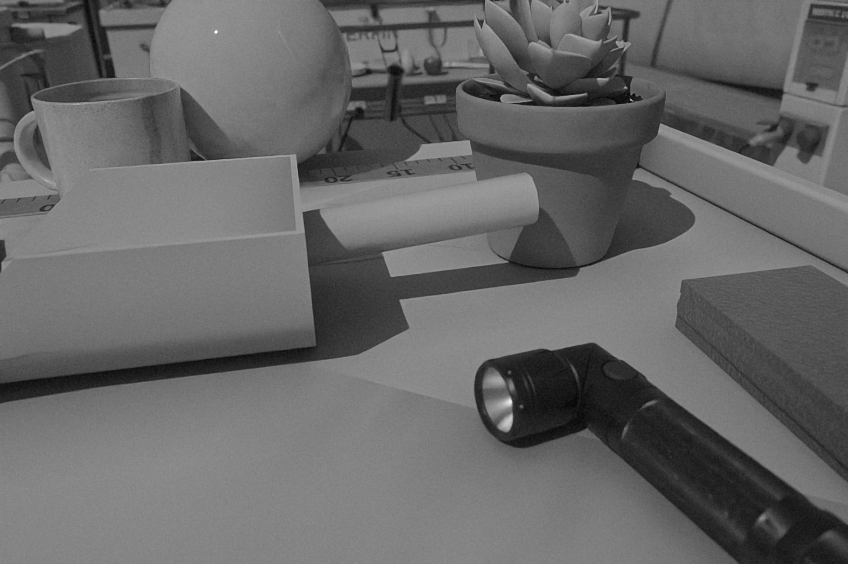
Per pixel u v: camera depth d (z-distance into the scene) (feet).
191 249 0.801
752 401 0.855
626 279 1.173
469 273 1.206
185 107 1.516
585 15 1.139
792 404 0.781
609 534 0.667
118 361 0.872
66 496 0.728
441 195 1.009
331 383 0.908
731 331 0.887
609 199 1.148
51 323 0.812
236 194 1.133
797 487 0.719
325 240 0.980
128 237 1.126
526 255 1.207
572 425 0.819
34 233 1.100
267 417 0.845
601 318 1.052
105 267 0.791
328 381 0.913
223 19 1.455
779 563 0.555
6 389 0.910
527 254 1.205
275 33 1.473
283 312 0.867
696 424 0.680
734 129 13.641
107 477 0.753
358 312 1.085
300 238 0.821
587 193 1.119
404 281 1.182
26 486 0.743
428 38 12.018
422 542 0.662
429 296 1.130
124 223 1.116
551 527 0.676
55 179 1.399
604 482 0.731
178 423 0.837
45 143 1.361
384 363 0.950
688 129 14.720
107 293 0.807
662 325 1.029
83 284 0.796
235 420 0.840
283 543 0.664
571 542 0.659
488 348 0.980
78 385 0.915
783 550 0.555
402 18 11.756
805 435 0.776
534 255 1.200
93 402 0.880
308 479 0.744
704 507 0.623
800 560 0.544
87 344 0.835
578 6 1.177
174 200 1.118
